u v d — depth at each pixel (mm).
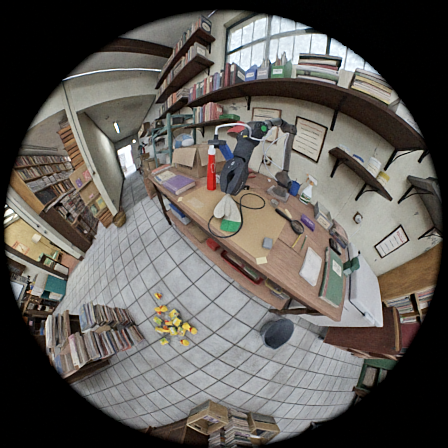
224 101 398
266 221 448
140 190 2261
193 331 577
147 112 903
